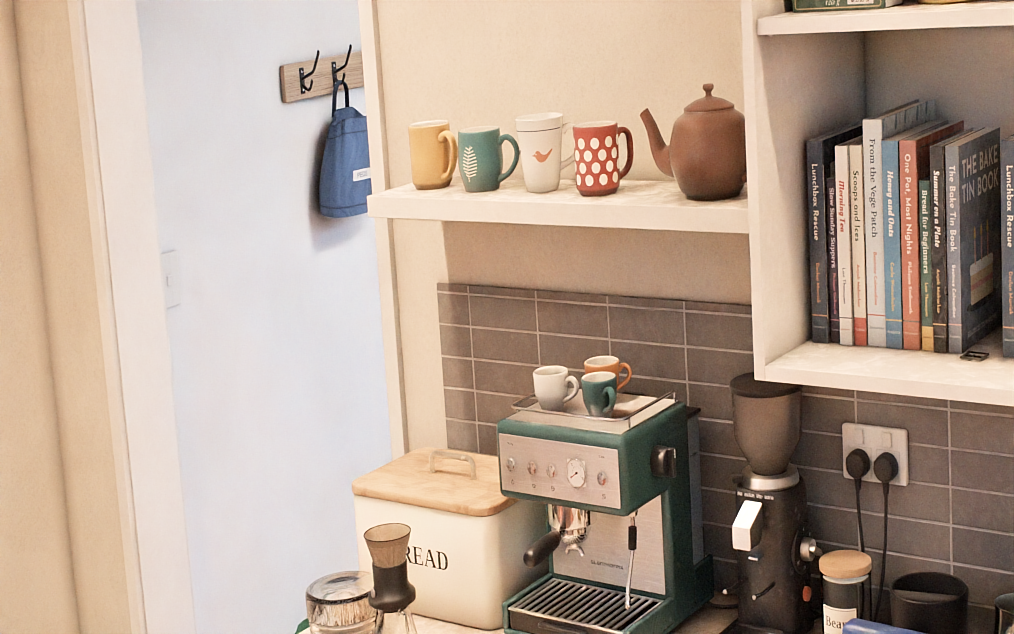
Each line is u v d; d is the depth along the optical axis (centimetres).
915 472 269.8
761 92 233.8
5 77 391.2
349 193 478.2
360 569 306.9
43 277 402.2
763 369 238.7
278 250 469.2
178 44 435.0
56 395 406.8
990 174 241.0
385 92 326.1
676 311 292.6
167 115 433.0
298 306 477.0
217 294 450.6
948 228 233.0
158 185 431.6
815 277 246.0
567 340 308.2
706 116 264.8
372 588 279.7
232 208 453.8
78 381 400.6
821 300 246.0
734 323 285.8
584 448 269.1
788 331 244.3
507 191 295.4
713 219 261.5
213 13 444.6
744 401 287.2
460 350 324.4
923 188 234.3
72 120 385.7
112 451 397.1
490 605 289.2
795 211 244.3
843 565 266.7
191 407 444.7
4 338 394.4
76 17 376.6
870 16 221.1
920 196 234.7
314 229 481.1
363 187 482.0
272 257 467.4
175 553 406.8
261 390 466.3
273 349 469.4
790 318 244.6
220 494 455.0
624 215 271.6
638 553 282.7
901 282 238.5
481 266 318.7
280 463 473.9
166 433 402.5
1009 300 229.6
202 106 442.9
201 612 451.2
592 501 270.0
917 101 254.0
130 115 388.7
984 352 234.5
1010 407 258.2
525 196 288.4
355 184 479.2
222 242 451.3
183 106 437.4
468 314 321.7
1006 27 247.6
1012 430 258.6
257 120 460.0
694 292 290.6
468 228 319.1
